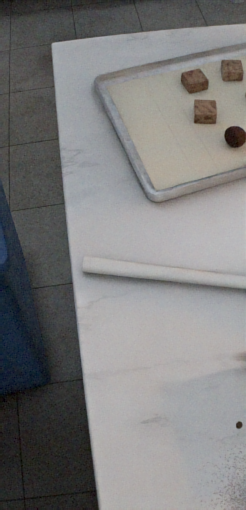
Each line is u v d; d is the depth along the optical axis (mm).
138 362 450
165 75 648
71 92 643
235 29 710
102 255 511
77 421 1296
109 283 494
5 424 1295
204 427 417
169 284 491
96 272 491
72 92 643
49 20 2254
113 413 426
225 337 460
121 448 410
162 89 633
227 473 395
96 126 607
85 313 478
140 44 694
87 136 599
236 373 441
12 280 913
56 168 1757
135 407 428
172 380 440
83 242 520
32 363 1168
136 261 506
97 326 470
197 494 387
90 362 452
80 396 1332
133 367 448
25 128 1869
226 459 401
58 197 1689
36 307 1477
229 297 481
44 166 1764
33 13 2295
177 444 410
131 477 397
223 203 540
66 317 1457
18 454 1252
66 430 1284
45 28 2219
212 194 547
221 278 476
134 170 568
